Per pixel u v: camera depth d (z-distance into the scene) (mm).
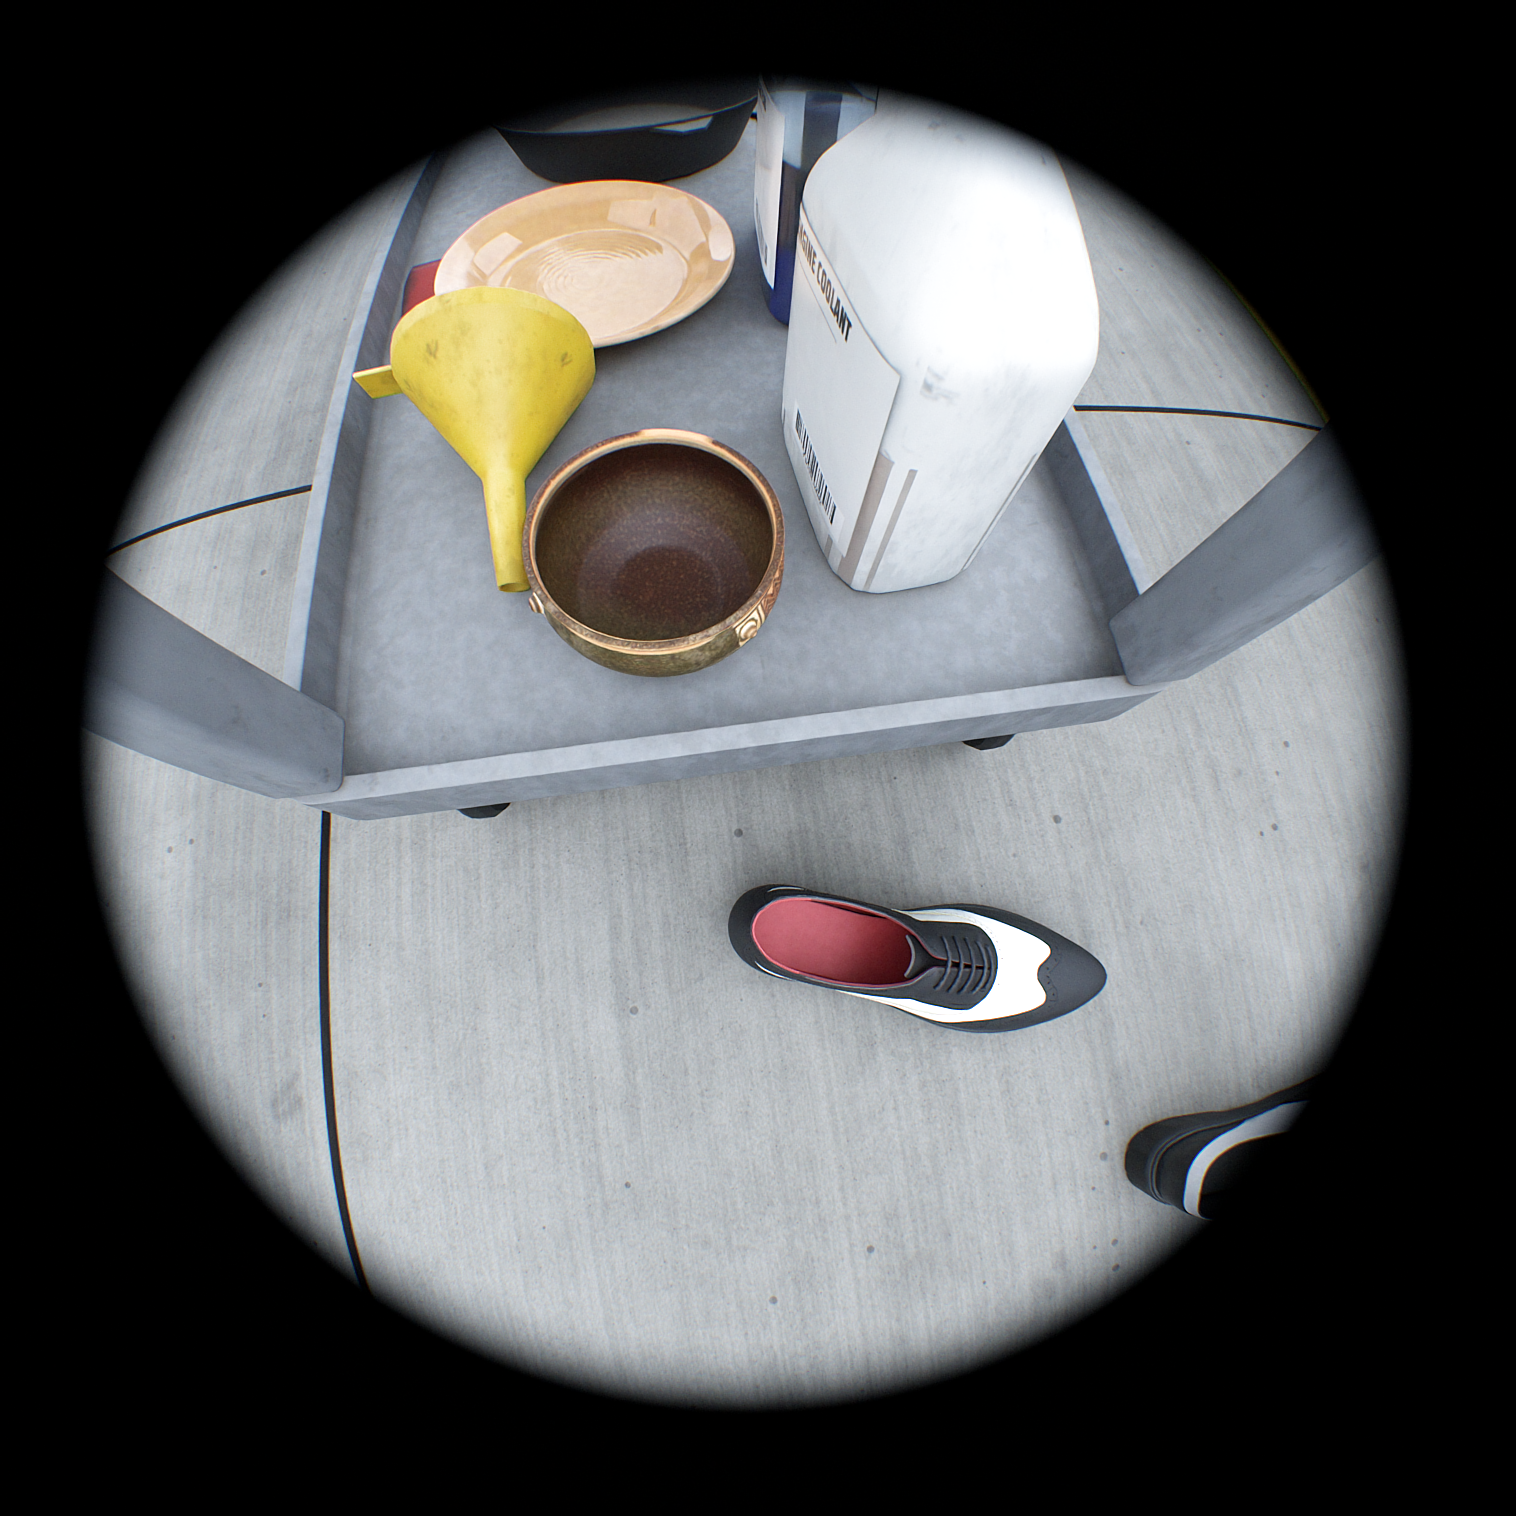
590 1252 401
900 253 215
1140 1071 446
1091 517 391
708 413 440
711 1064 446
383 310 450
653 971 465
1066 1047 453
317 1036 440
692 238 478
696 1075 443
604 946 470
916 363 229
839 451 315
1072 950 429
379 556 397
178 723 197
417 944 466
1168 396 675
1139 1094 441
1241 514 235
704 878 488
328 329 684
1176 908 487
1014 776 520
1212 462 644
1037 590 400
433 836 492
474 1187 412
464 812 431
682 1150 426
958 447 264
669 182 543
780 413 441
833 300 267
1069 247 202
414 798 322
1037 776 521
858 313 247
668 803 506
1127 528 371
